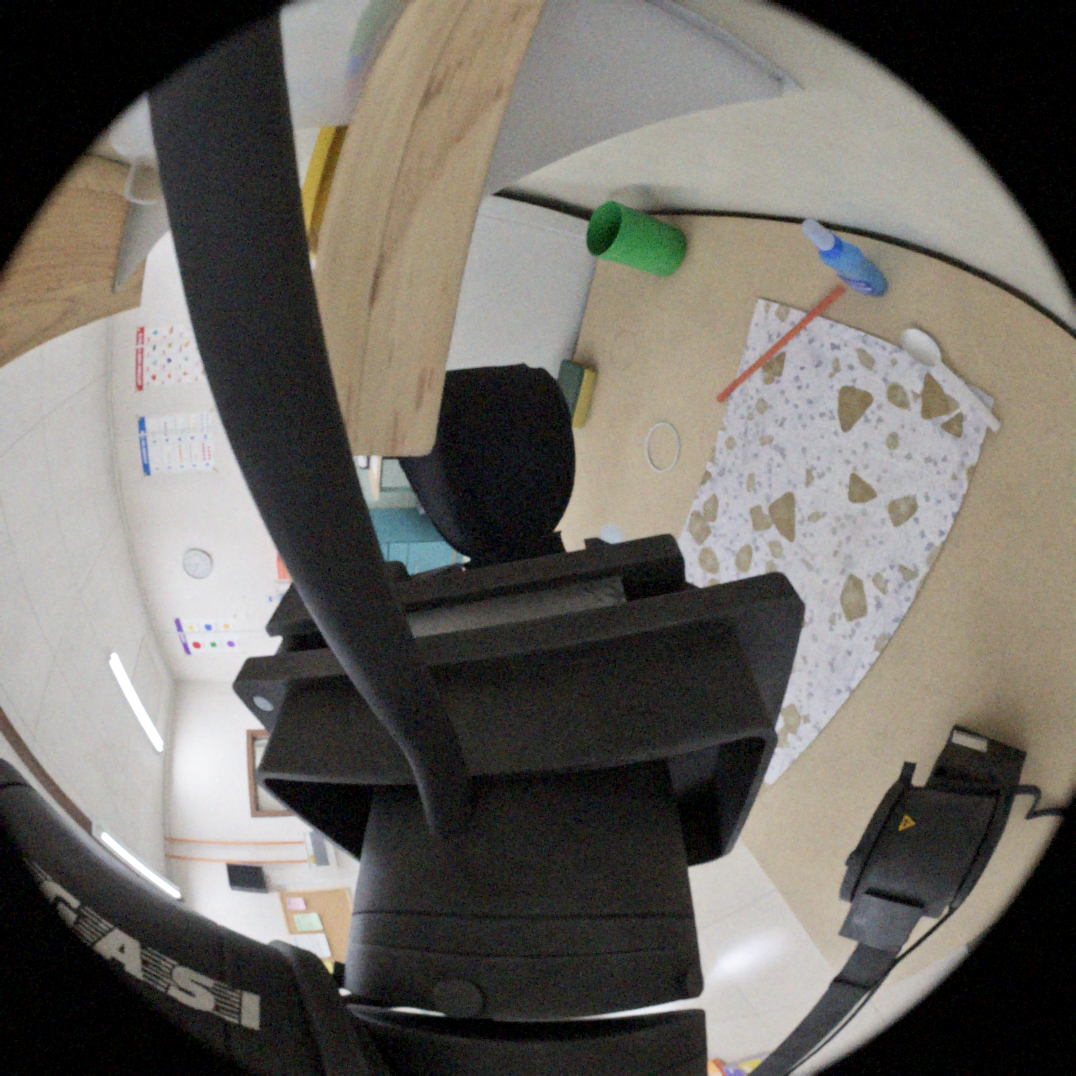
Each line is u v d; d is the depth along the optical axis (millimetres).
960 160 54
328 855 2791
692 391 480
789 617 65
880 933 103
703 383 464
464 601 84
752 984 947
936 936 130
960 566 222
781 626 66
